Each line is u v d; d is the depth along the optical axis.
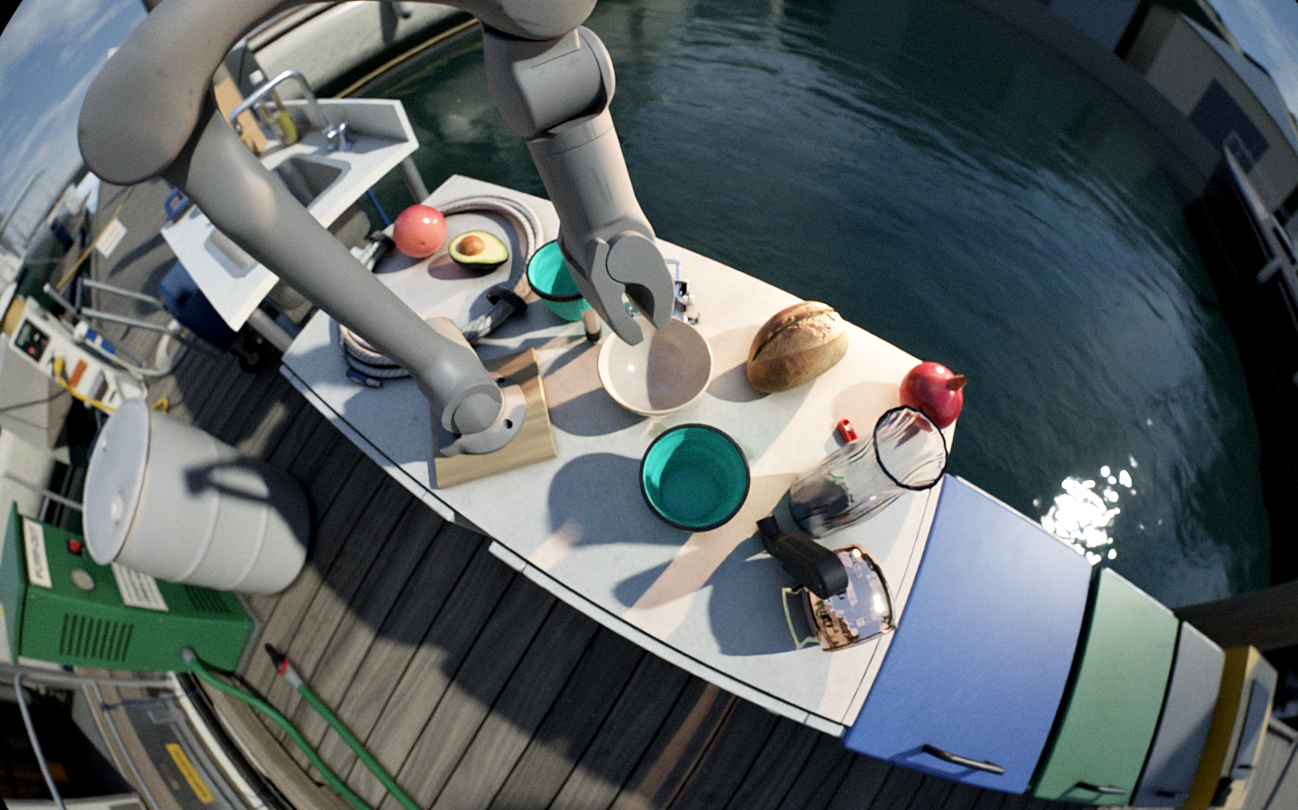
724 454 0.435
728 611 0.422
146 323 0.802
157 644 0.597
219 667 0.854
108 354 1.070
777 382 0.481
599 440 0.498
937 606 0.520
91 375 0.996
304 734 0.899
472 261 0.571
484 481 0.476
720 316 0.569
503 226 0.645
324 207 0.585
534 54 0.197
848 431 0.504
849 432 0.502
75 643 0.296
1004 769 0.362
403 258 0.624
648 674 1.070
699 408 0.515
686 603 0.426
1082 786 0.335
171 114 0.074
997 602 0.514
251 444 1.319
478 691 1.031
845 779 0.918
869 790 0.895
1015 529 0.560
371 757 0.895
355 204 0.696
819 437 0.500
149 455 0.567
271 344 1.518
